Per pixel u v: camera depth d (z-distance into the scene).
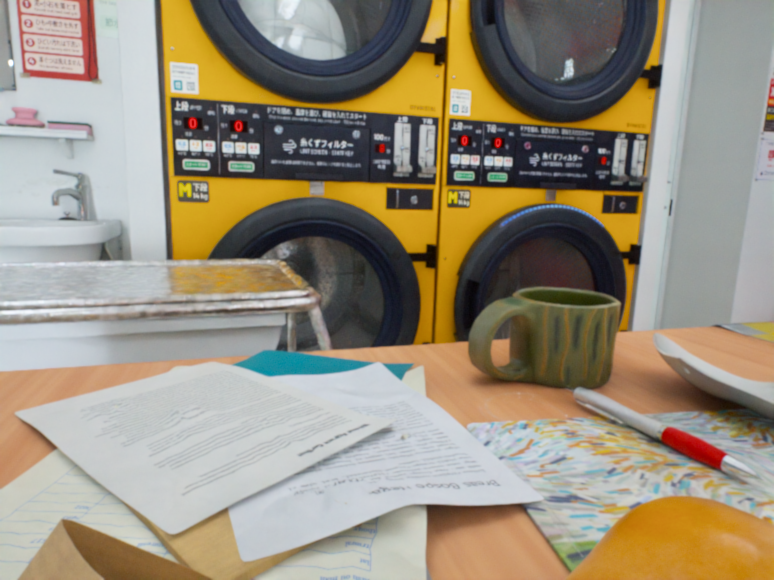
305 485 0.252
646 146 1.894
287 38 1.563
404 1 1.508
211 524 0.220
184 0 1.383
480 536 0.231
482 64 1.639
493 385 0.416
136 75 1.377
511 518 0.244
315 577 0.197
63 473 0.270
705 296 2.668
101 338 0.746
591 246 1.856
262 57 1.412
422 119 1.628
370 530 0.223
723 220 2.560
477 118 1.689
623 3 1.759
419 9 1.513
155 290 0.809
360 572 0.200
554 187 1.779
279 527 0.218
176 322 0.747
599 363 0.410
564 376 0.409
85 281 0.868
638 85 1.846
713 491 0.268
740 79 2.457
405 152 1.626
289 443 0.292
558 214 1.777
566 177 1.817
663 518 0.141
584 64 2.150
